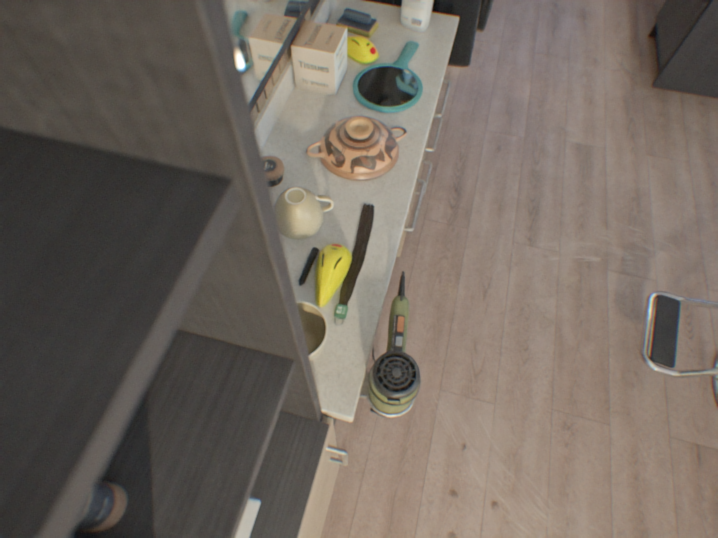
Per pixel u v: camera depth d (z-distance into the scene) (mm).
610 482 1470
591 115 2346
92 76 203
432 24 1367
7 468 168
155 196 233
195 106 201
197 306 432
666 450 1523
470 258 1892
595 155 2203
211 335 503
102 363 189
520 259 1894
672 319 1562
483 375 1640
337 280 892
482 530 1394
